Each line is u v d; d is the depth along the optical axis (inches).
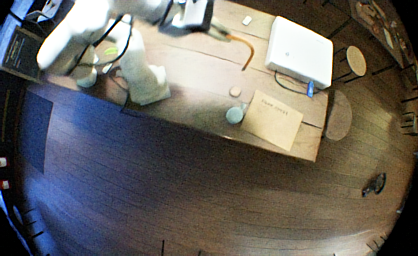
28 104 71.69
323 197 69.28
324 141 73.05
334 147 70.77
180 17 11.51
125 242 67.87
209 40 33.01
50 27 74.90
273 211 69.10
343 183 69.60
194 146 70.87
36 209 67.80
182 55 32.81
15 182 68.20
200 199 69.53
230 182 69.99
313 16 74.93
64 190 69.19
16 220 55.59
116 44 22.01
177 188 69.81
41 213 67.75
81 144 70.74
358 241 66.41
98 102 71.92
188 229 68.63
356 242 66.43
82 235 67.61
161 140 70.99
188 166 70.39
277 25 29.48
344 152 70.59
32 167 69.63
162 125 71.36
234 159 70.57
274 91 32.42
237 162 70.49
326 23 74.79
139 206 69.21
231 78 32.55
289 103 32.29
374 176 69.51
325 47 29.12
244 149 70.81
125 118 71.51
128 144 70.86
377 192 64.93
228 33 15.95
